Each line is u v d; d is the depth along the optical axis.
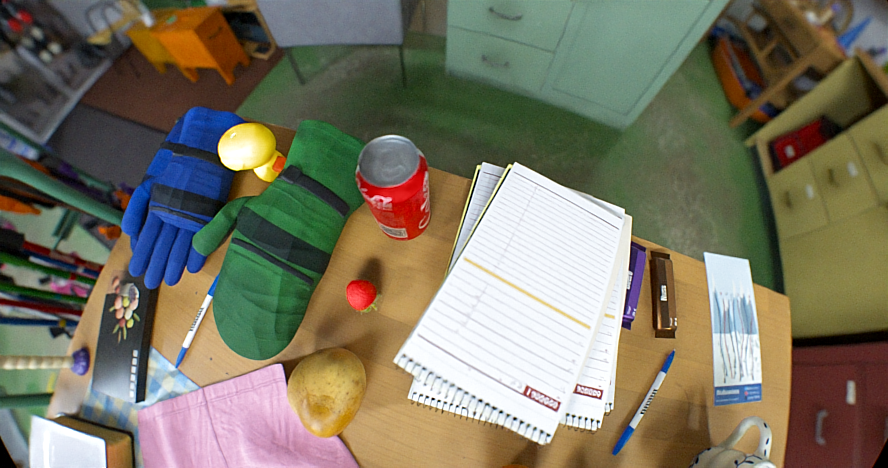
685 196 1.218
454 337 0.210
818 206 0.812
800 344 0.839
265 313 0.224
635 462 0.217
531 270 0.240
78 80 1.553
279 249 0.226
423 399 0.241
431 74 1.490
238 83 1.499
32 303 0.253
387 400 0.249
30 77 1.122
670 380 0.250
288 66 1.547
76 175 0.497
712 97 1.570
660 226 1.149
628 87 1.106
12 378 0.679
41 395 0.209
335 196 0.263
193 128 0.282
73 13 1.278
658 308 0.272
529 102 1.418
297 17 1.022
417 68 1.511
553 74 1.213
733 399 0.232
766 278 1.038
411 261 0.305
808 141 0.976
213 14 1.155
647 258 0.307
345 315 0.280
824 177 0.794
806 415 0.558
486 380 0.195
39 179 0.200
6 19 0.695
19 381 0.685
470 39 1.200
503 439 0.234
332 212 0.262
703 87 1.608
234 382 0.243
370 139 1.302
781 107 1.139
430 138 1.306
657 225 1.150
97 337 0.245
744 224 1.161
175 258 0.256
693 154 1.333
